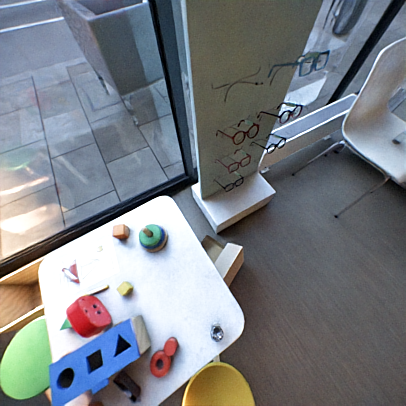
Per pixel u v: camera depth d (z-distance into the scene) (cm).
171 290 58.3
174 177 125.5
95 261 62.9
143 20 112.3
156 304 56.5
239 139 55.5
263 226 116.6
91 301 52.8
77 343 52.1
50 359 64.3
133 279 60.0
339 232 114.2
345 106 127.1
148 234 59.5
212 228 116.4
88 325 45.3
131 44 116.7
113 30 106.6
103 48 109.3
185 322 54.2
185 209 123.0
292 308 94.9
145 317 54.9
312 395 79.3
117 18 104.4
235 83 49.2
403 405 77.5
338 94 146.1
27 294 95.4
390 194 126.8
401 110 169.6
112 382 48.0
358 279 101.2
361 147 87.4
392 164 82.4
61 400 39.6
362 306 95.0
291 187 130.5
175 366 49.4
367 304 95.4
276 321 92.3
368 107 93.2
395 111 169.0
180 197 127.6
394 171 80.5
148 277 60.2
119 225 64.3
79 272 61.2
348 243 110.8
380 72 76.5
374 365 83.8
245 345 87.8
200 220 119.1
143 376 48.5
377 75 76.3
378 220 117.7
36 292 98.8
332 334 89.5
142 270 61.3
